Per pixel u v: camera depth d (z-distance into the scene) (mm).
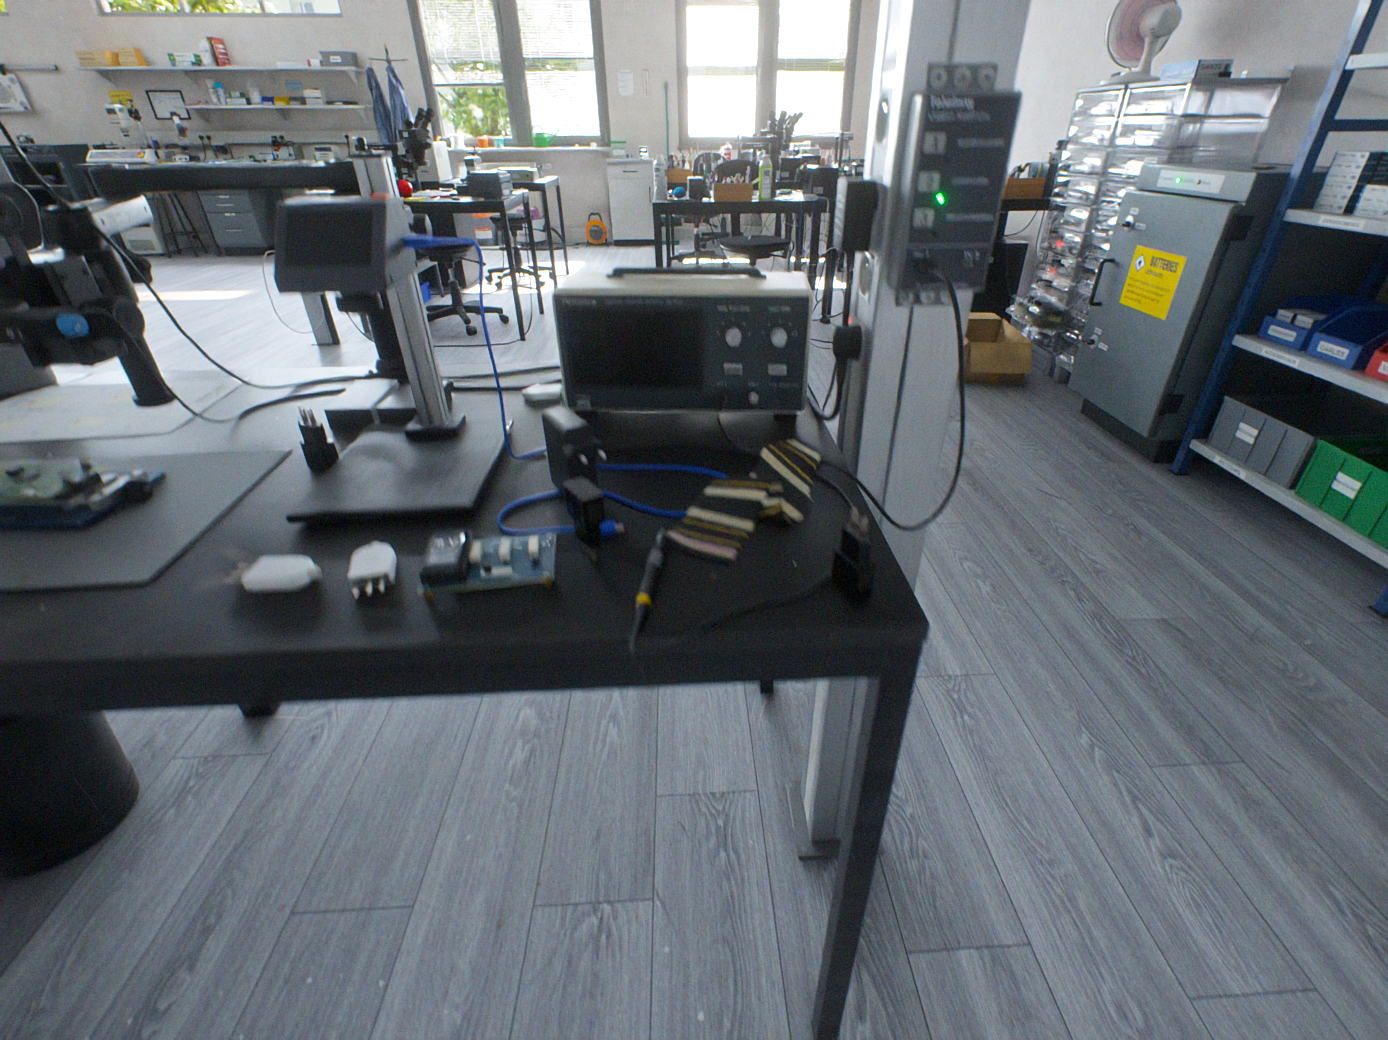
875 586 532
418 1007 913
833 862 1091
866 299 678
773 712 1372
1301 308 1978
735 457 741
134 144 6393
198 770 1252
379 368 979
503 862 1093
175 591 529
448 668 490
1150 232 2249
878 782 588
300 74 6183
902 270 597
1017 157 4168
